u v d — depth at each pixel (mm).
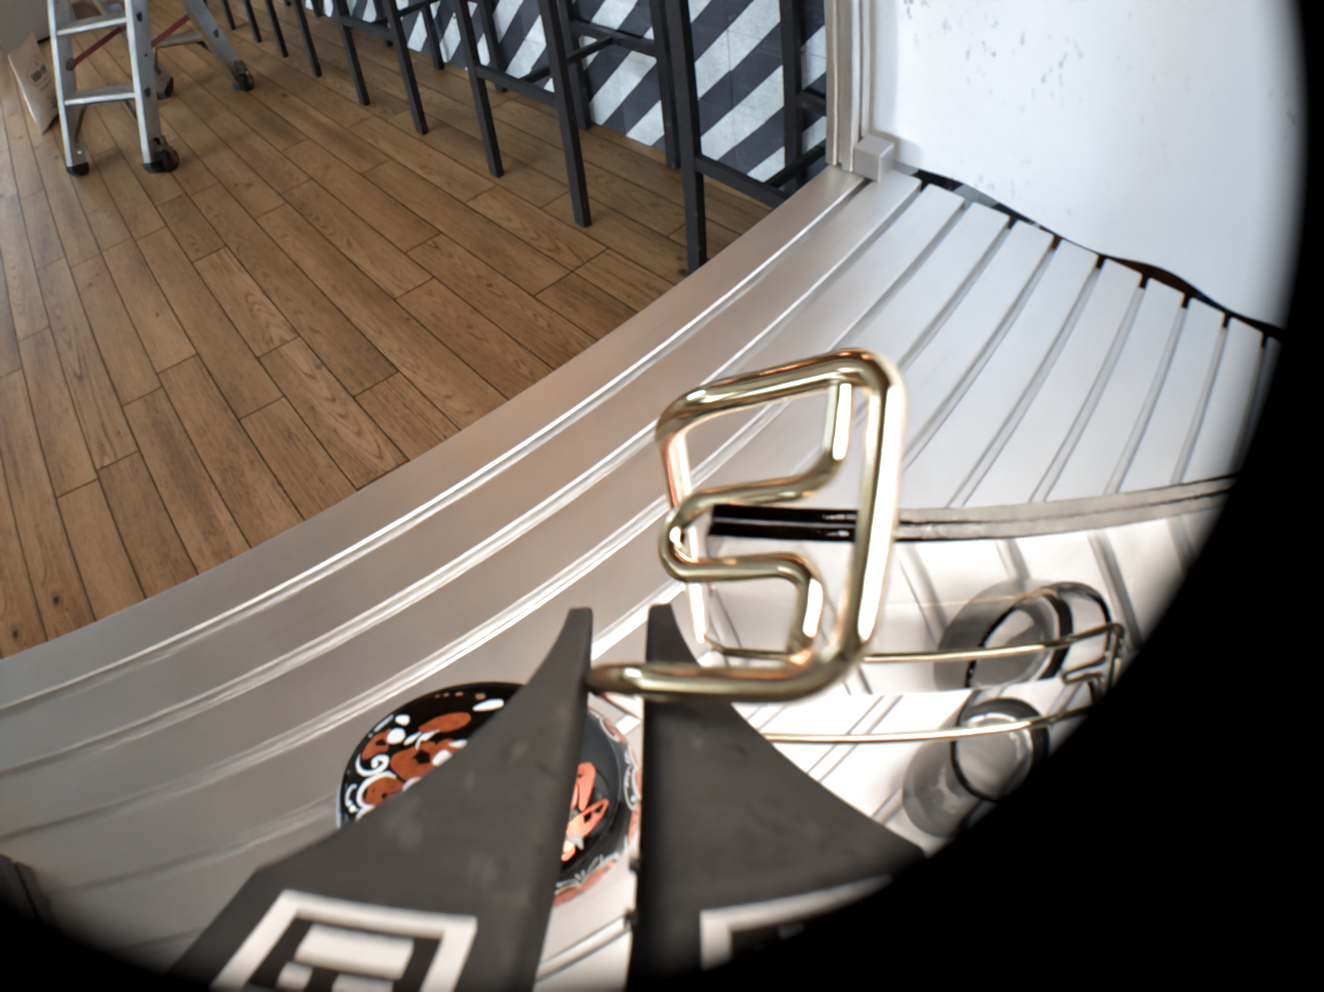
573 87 2343
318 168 2549
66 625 1165
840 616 57
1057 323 418
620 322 1640
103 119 3401
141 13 2699
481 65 2099
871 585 56
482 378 1593
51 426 1687
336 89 3075
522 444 488
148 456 1560
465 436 504
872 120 649
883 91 627
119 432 1640
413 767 240
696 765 54
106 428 1658
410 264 1996
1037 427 357
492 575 403
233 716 339
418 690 343
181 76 3642
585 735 243
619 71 2203
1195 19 331
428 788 55
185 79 3591
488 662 351
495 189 2213
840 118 641
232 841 266
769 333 520
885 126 638
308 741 321
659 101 2106
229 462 1512
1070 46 436
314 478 1438
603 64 2252
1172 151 377
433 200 2235
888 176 624
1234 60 307
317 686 353
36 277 2319
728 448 445
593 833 201
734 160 1939
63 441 1635
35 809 272
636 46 2024
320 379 1691
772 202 1340
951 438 382
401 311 1842
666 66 1951
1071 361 385
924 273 512
